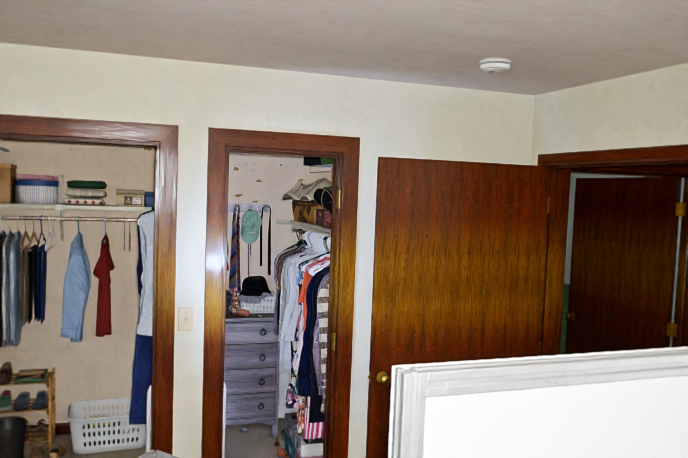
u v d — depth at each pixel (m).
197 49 2.681
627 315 4.502
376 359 3.155
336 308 3.264
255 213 4.863
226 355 4.566
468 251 3.279
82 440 4.273
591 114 3.116
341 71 3.059
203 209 3.007
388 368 3.180
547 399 0.836
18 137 2.727
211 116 2.987
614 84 2.970
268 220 5.006
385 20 2.125
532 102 3.555
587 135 3.142
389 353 3.176
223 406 3.316
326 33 2.331
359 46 2.520
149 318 3.213
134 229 4.682
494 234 3.322
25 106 2.727
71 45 2.685
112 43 2.621
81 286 4.100
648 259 4.327
